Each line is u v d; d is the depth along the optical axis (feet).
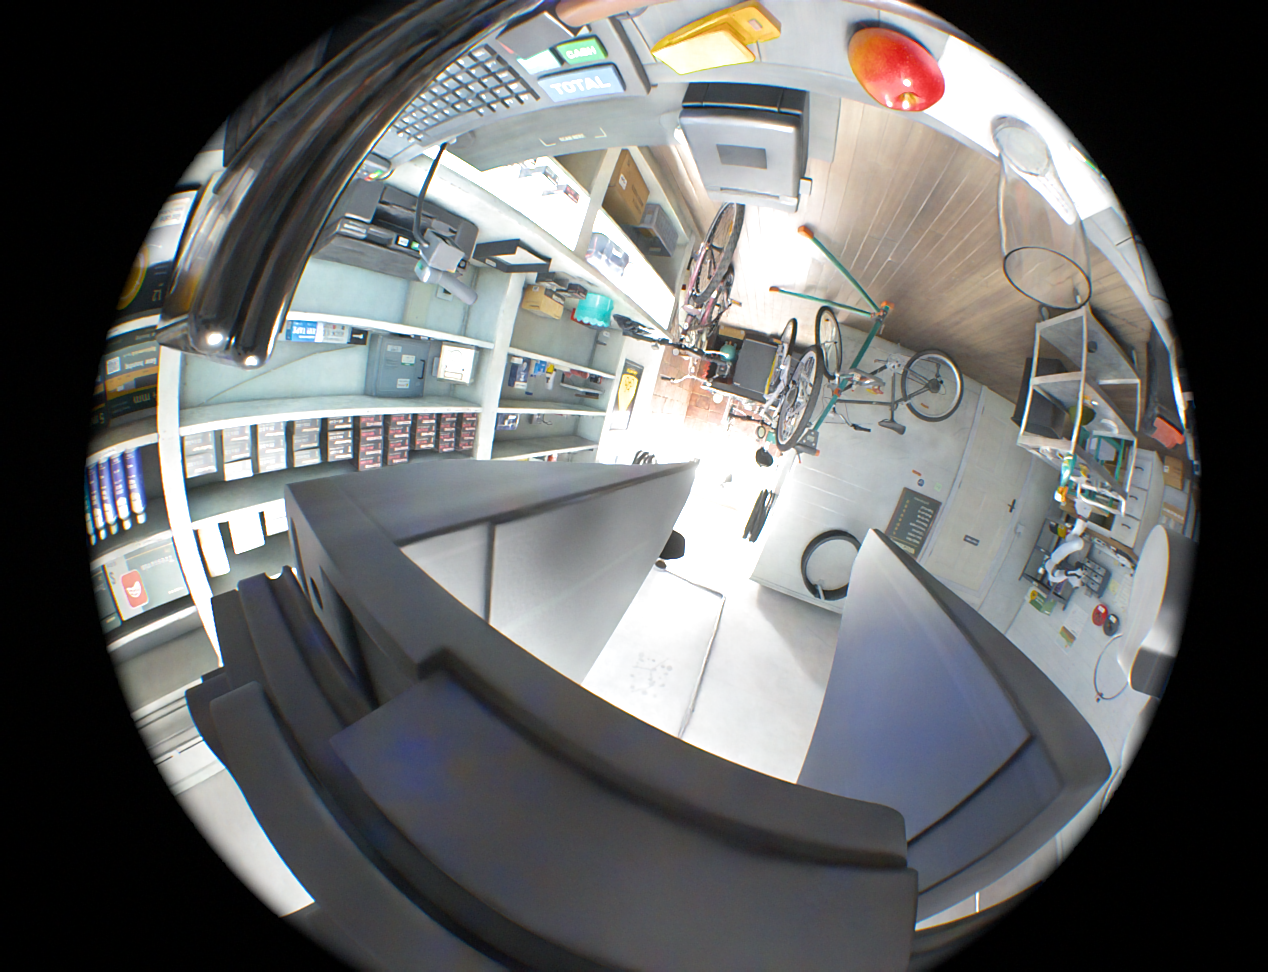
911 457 8.702
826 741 0.165
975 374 6.944
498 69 0.471
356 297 2.641
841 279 6.093
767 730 5.701
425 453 4.257
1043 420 3.851
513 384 5.081
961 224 2.482
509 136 1.311
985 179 1.433
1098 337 1.503
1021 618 7.189
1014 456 7.127
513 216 2.344
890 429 8.823
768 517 12.740
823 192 3.518
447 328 4.048
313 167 0.167
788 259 6.194
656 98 0.938
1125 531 2.494
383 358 3.123
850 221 3.937
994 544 7.834
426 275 1.558
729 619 9.400
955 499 8.291
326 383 2.722
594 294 4.624
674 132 1.193
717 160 0.968
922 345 7.319
